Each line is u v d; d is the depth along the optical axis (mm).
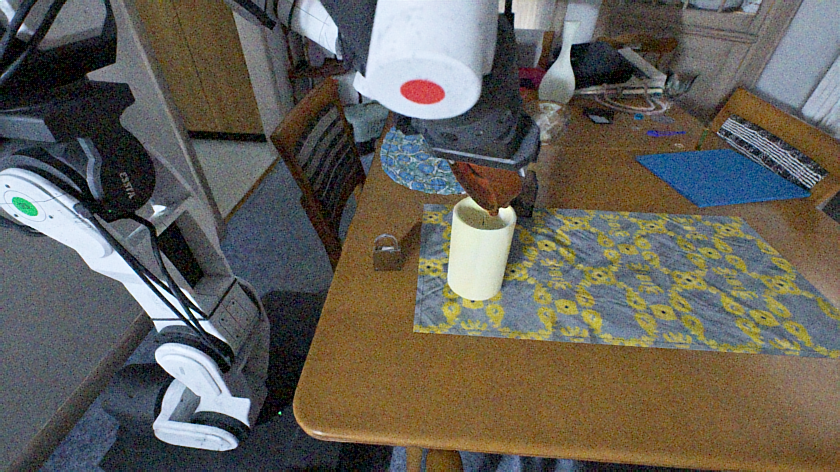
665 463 442
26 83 380
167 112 1485
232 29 2236
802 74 1706
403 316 602
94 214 473
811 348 555
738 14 1892
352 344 561
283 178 2393
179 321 642
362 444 1144
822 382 514
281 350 1402
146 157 540
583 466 1097
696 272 680
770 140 1022
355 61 611
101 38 435
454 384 511
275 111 2415
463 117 269
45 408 1105
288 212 2100
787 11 1749
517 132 345
